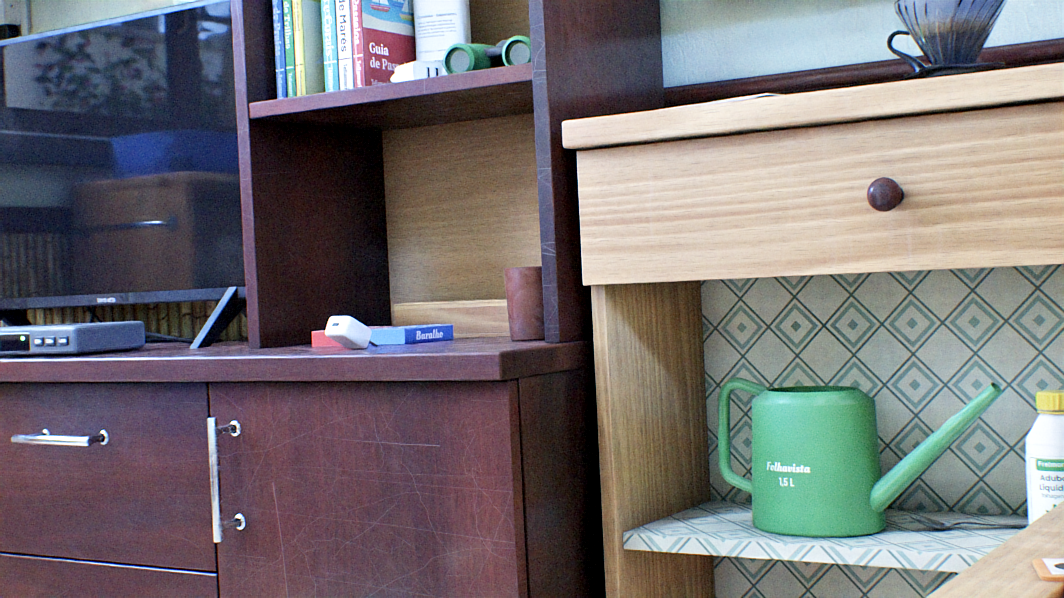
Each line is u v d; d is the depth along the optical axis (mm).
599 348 1580
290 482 1644
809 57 1727
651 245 1519
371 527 1583
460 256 1974
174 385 1739
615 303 1593
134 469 1782
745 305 1745
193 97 2039
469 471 1509
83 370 1796
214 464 1652
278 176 1855
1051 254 1301
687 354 1739
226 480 1698
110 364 1769
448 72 1701
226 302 1991
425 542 1544
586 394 1608
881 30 1679
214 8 2011
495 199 1940
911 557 1413
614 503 1578
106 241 2147
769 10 1752
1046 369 1558
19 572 1908
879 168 1383
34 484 1885
